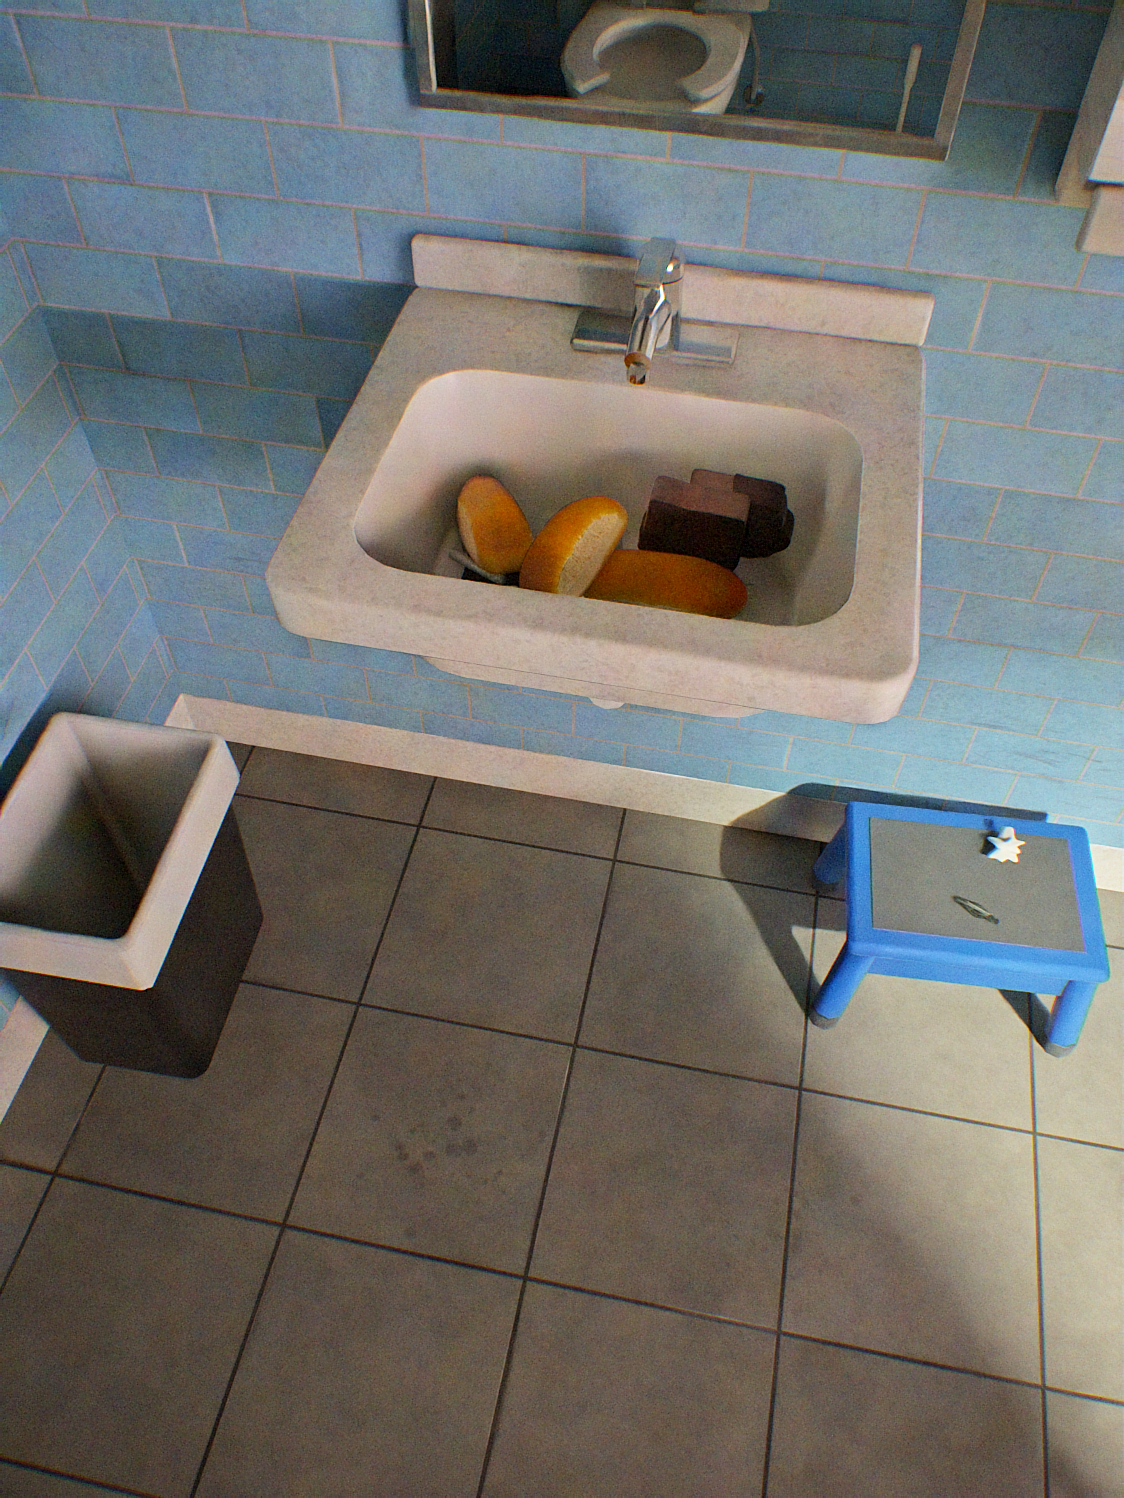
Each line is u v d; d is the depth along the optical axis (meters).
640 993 1.643
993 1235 1.446
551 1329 1.376
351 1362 1.352
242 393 1.365
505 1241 1.437
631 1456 1.297
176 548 1.589
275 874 1.757
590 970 1.664
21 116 1.154
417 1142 1.511
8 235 1.255
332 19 1.028
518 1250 1.431
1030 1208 1.467
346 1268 1.416
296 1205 1.461
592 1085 1.561
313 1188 1.474
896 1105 1.547
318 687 1.761
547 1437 1.308
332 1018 1.616
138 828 1.594
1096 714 1.488
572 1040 1.599
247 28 1.047
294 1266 1.416
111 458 1.485
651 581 1.055
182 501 1.519
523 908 1.725
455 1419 1.318
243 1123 1.524
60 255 1.269
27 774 1.388
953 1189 1.480
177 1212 1.454
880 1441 1.308
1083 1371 1.353
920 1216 1.460
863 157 1.029
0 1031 1.490
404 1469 1.287
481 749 1.794
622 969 1.666
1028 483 1.249
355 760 1.882
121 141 1.154
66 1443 1.298
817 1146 1.513
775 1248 1.435
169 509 1.535
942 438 1.229
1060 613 1.375
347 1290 1.400
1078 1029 1.542
